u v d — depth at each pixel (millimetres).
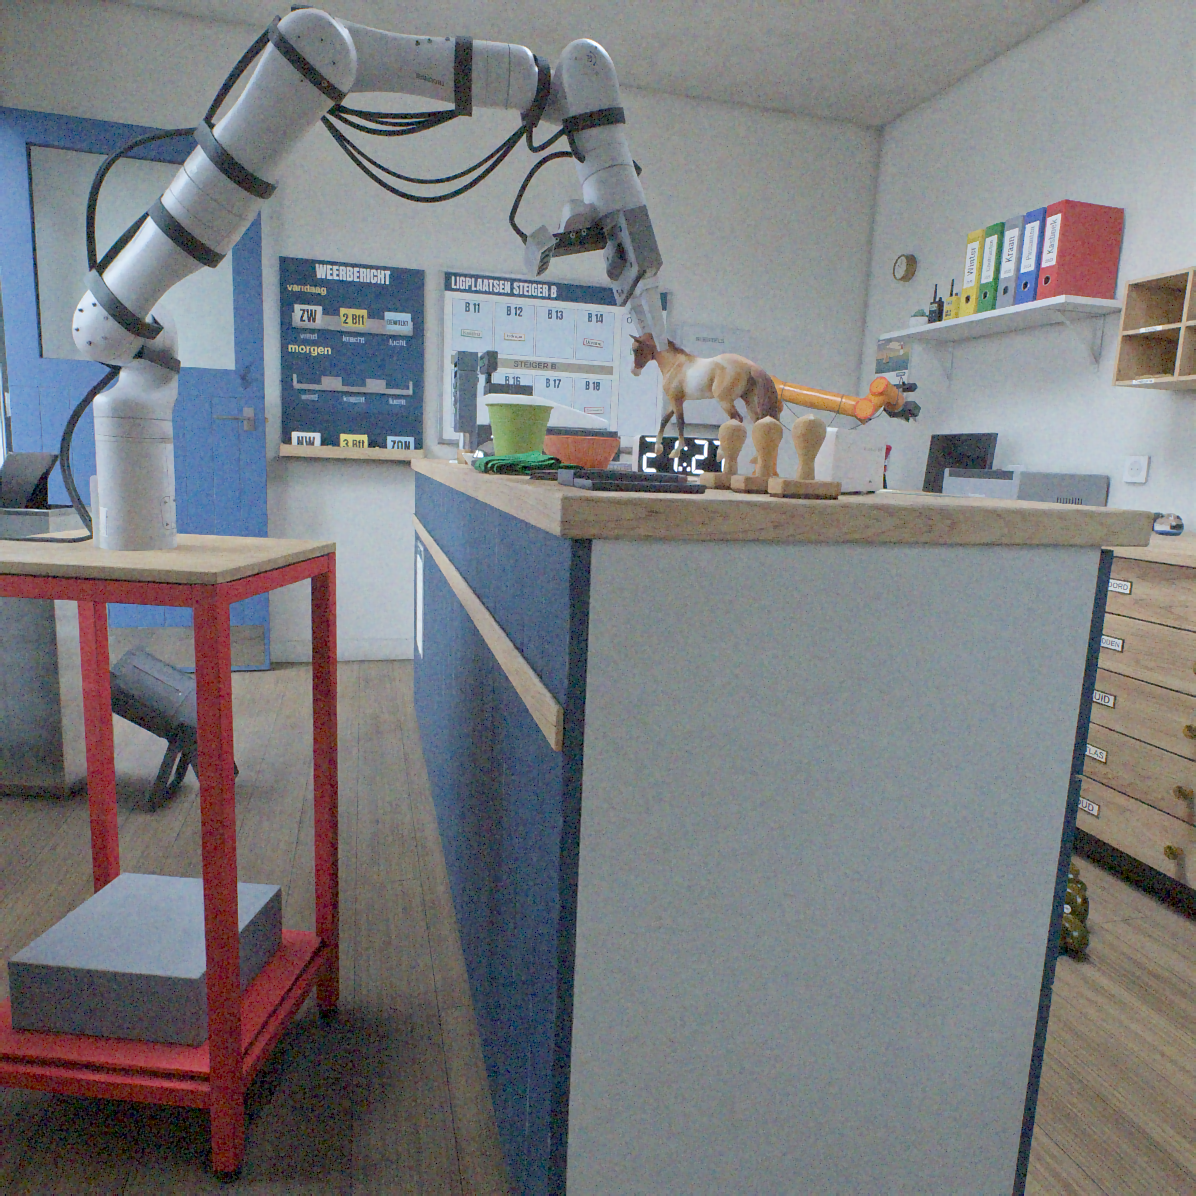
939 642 803
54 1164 1116
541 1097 815
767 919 804
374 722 2961
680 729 747
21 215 3052
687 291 3923
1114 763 2005
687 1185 831
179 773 2361
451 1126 1206
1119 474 2776
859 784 806
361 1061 1326
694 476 1528
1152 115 2657
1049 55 3054
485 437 2345
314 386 3542
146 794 2285
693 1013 800
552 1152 786
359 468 3675
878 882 831
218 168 980
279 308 3489
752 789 776
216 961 1045
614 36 3264
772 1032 828
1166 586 1874
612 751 734
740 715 760
